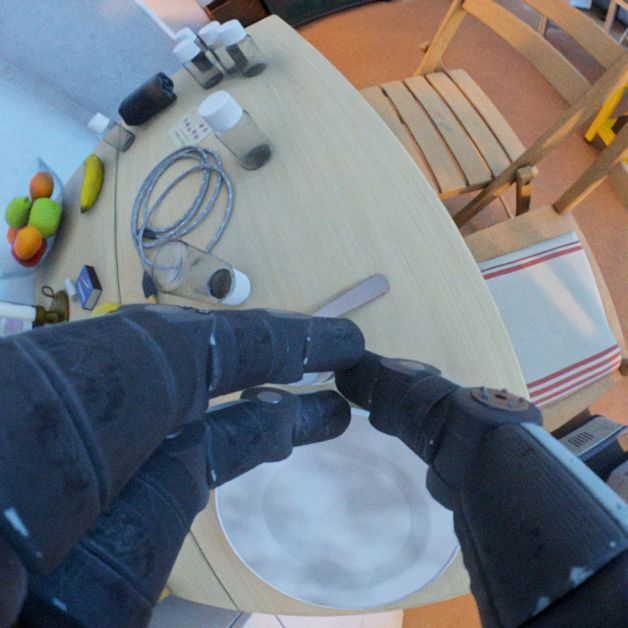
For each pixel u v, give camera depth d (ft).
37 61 1.067
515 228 1.376
